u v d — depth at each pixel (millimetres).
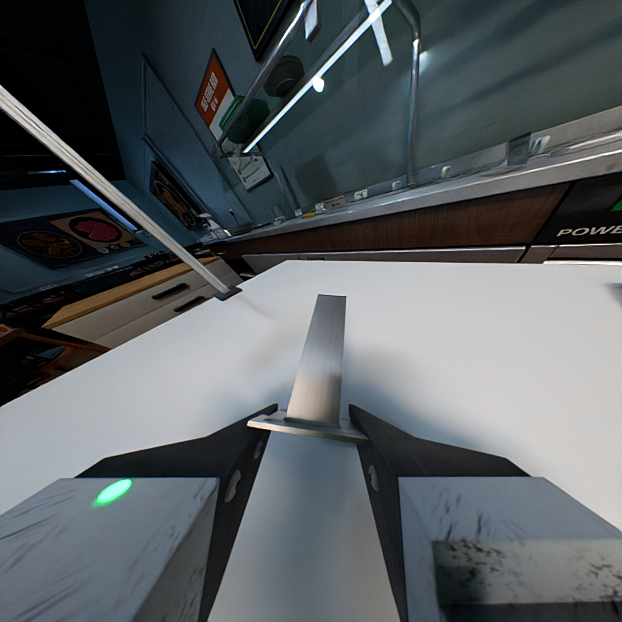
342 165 912
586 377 99
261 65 772
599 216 221
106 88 1498
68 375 267
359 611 60
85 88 1675
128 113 1603
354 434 65
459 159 647
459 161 651
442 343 143
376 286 253
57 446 156
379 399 118
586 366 103
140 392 189
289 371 160
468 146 622
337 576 67
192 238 3969
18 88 1769
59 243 2909
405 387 120
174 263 2798
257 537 80
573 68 430
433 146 671
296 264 476
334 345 97
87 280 2927
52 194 2769
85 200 3012
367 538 72
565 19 395
